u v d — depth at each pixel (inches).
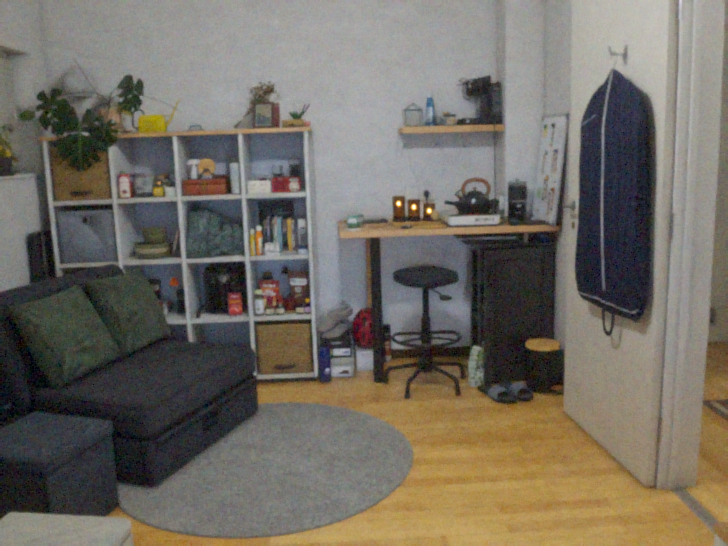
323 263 174.83
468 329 179.80
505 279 154.36
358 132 169.28
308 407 147.03
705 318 103.37
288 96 166.92
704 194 99.85
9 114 152.23
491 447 125.87
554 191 149.80
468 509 104.81
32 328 118.55
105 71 163.79
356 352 169.92
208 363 131.29
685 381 105.10
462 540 96.60
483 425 135.76
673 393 105.37
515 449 124.69
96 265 156.12
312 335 161.56
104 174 152.73
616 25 110.21
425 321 155.81
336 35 164.82
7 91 151.49
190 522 102.64
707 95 97.22
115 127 152.83
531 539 96.17
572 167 130.46
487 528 99.40
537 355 150.43
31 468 92.52
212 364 130.68
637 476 111.18
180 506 107.32
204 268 172.86
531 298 156.71
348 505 106.35
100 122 147.73
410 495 109.64
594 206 113.78
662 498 105.55
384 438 130.43
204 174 155.93
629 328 111.77
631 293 105.09
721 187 175.23
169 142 166.81
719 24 95.45
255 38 164.07
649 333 105.55
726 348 178.38
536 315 157.76
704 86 96.96
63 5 160.54
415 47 166.18
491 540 96.33
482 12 165.38
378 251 155.98
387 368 160.71
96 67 163.52
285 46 164.74
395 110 168.72
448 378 163.39
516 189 157.59
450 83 168.13
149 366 130.82
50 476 93.44
